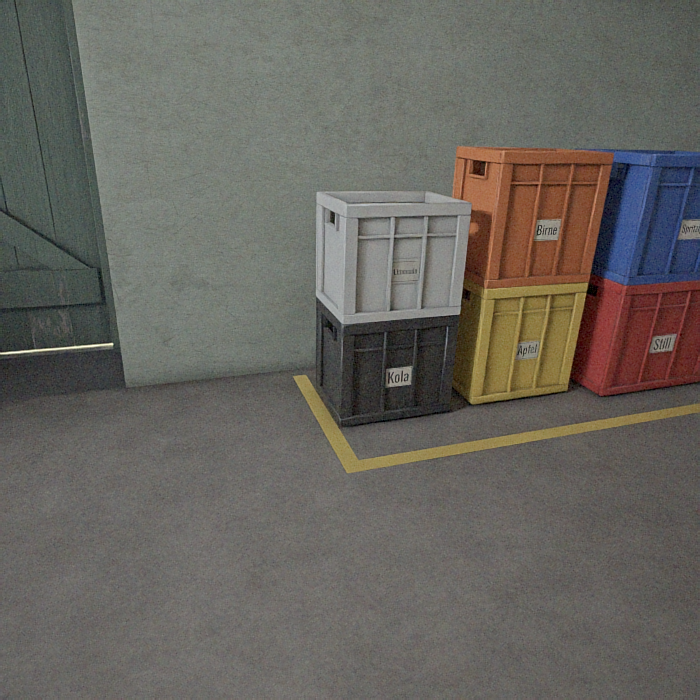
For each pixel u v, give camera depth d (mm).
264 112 1384
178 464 1198
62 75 1486
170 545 970
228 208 1441
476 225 1388
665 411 1495
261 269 1529
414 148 1543
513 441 1327
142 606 848
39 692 718
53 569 911
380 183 1549
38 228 1602
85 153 1523
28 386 1518
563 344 1515
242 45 1314
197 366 1573
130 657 767
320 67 1387
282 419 1392
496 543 1000
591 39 1594
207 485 1132
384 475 1183
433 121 1532
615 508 1104
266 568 927
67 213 1611
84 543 969
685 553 991
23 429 1311
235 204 1443
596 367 1553
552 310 1449
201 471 1177
